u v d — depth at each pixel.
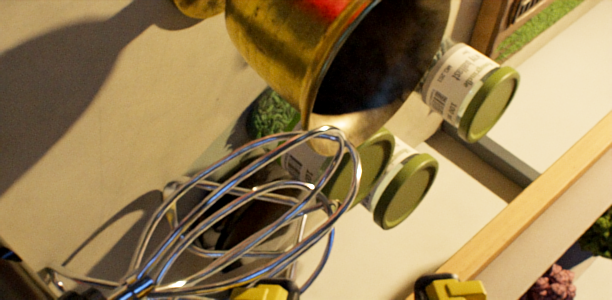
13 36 0.370
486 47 0.750
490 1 0.720
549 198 0.592
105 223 0.508
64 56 0.400
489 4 0.722
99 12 0.399
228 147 0.561
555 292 0.627
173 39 0.452
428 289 0.256
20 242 0.459
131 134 0.474
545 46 0.945
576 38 0.958
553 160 0.838
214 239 0.603
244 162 0.581
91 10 0.395
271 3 0.378
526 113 0.877
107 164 0.475
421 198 0.659
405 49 0.425
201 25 0.462
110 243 0.525
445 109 0.655
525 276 0.561
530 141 0.852
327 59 0.351
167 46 0.452
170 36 0.448
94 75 0.423
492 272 0.561
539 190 0.596
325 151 0.401
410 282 0.736
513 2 0.713
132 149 0.483
